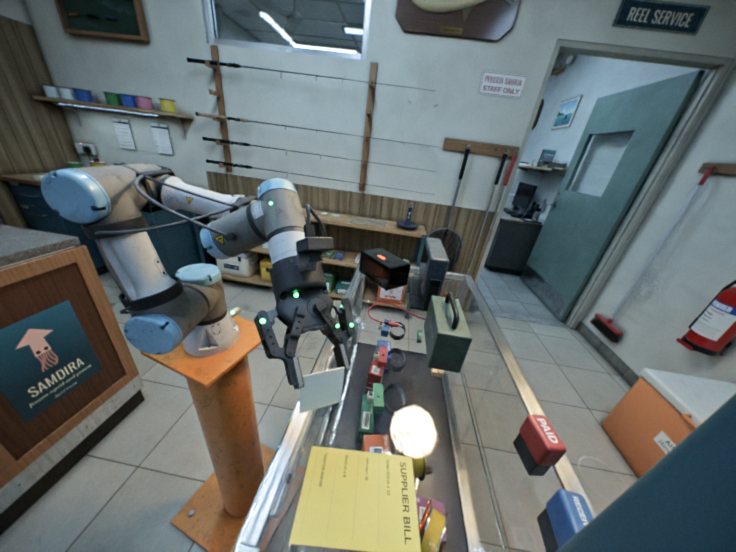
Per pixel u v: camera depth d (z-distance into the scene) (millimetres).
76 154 2362
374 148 2047
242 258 2360
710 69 1666
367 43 1782
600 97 2551
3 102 1883
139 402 1353
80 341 1022
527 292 3175
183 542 925
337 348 364
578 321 2499
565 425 1549
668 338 1721
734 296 1305
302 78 1900
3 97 1879
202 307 545
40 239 916
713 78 1641
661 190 1926
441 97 1846
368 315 680
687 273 1671
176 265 2206
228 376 674
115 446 1169
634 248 2069
